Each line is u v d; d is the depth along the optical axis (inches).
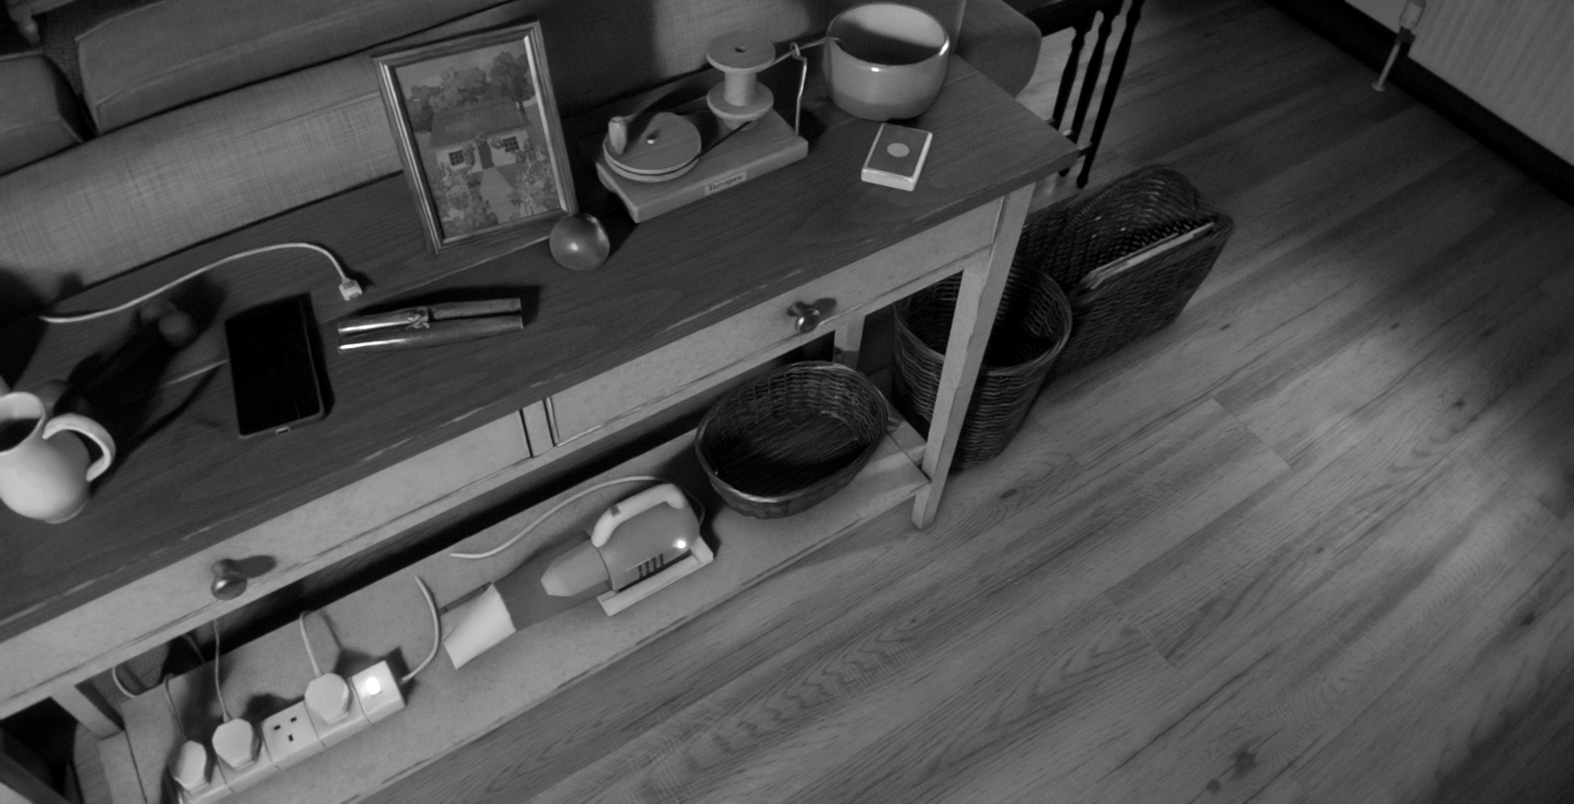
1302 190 93.17
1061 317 66.58
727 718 60.68
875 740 60.00
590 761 58.92
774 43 51.72
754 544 60.88
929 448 63.15
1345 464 73.32
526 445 39.82
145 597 34.13
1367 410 76.59
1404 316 83.10
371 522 38.01
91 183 38.70
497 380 36.32
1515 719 60.55
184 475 33.47
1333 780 58.45
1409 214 91.56
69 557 31.33
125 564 31.29
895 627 64.62
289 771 51.73
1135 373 78.54
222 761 50.66
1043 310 68.97
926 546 68.42
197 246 41.86
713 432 63.12
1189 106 101.08
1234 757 59.49
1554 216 92.41
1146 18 111.51
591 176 43.63
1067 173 93.33
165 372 36.28
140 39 42.29
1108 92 84.73
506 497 70.33
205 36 42.84
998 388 64.35
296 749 51.27
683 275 39.89
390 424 34.99
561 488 70.88
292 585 65.72
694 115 44.78
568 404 39.68
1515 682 62.17
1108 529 69.54
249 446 34.29
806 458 64.67
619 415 41.89
